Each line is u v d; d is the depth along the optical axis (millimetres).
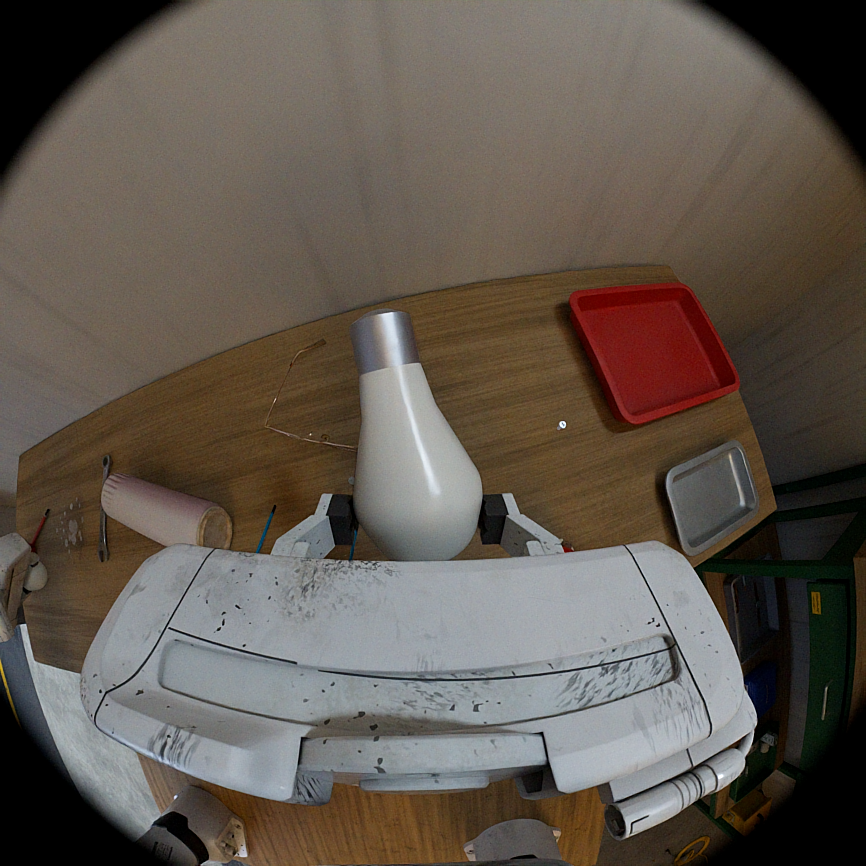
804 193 263
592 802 327
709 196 314
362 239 331
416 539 118
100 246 188
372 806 338
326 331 430
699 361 417
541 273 467
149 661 54
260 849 272
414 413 124
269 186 229
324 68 141
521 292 448
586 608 82
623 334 426
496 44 142
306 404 400
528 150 254
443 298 443
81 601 308
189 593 77
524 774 56
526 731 52
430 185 282
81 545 336
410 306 439
